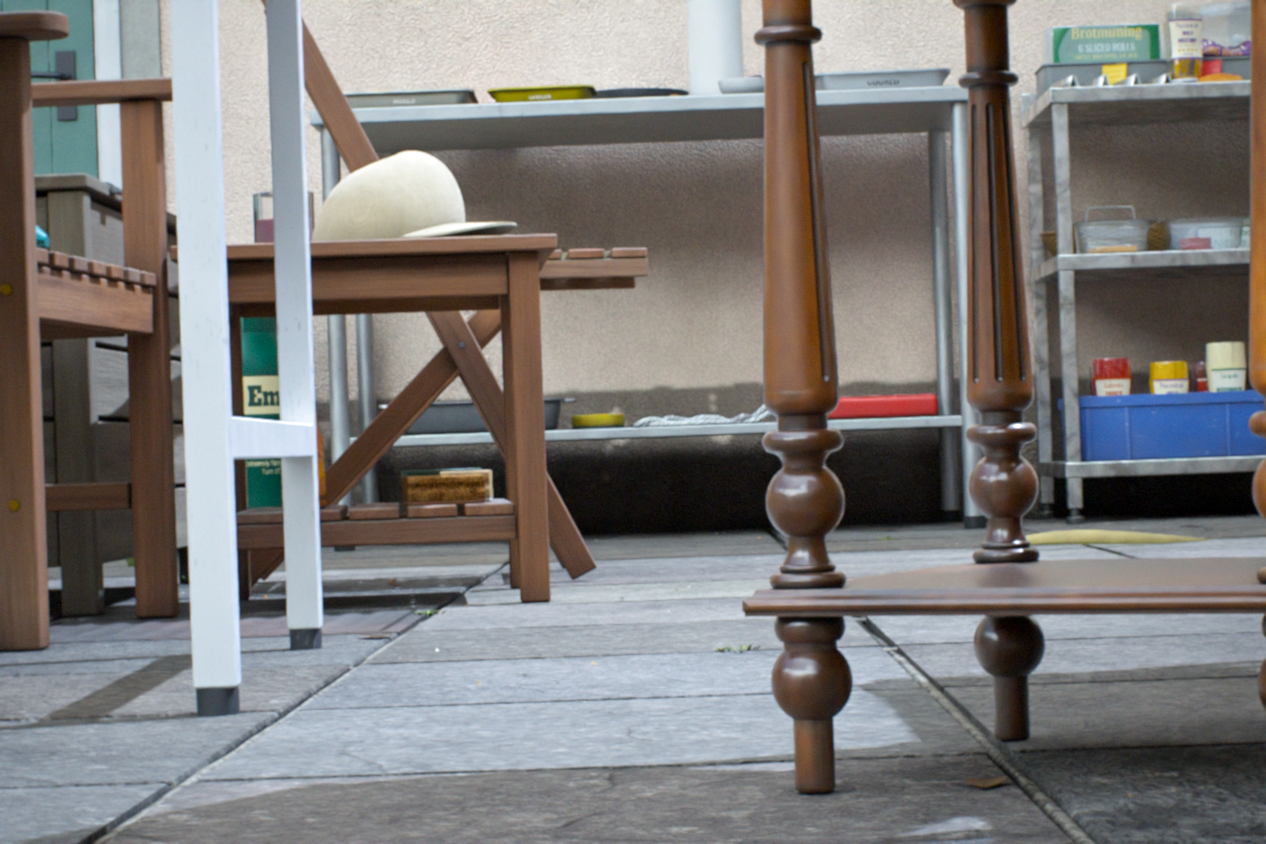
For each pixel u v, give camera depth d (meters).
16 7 6.588
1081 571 1.657
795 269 1.571
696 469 6.558
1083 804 1.493
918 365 6.552
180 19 2.203
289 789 1.696
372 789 1.681
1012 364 1.800
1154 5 6.549
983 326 1.803
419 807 1.588
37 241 3.340
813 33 1.576
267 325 6.257
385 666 2.658
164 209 3.642
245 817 1.570
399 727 2.062
